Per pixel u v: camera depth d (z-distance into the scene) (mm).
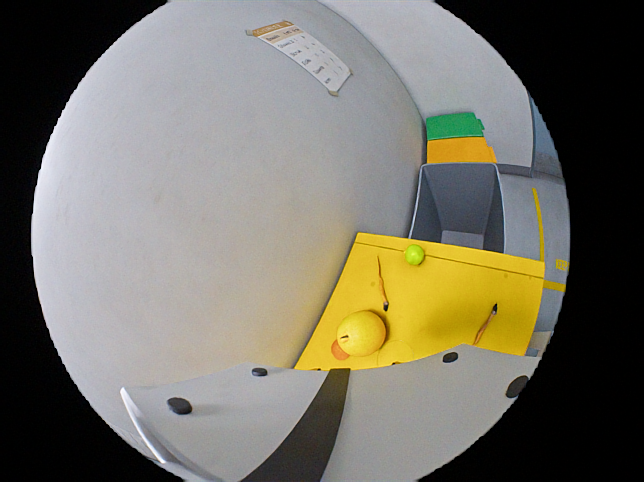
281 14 176
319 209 338
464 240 797
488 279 138
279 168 279
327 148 332
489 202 465
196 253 219
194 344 219
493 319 104
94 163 91
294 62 251
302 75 270
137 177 151
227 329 255
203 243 224
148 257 175
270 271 293
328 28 278
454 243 857
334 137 340
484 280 144
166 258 193
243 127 231
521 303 65
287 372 50
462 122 504
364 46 400
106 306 121
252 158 249
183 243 207
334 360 286
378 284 303
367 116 407
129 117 112
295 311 335
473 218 648
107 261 130
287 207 297
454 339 146
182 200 199
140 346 155
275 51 220
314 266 348
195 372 216
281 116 264
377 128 439
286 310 322
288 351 339
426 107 687
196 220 215
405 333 217
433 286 217
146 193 164
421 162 710
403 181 561
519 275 85
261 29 176
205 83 172
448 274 203
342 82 337
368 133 412
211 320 238
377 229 471
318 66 285
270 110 250
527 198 340
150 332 172
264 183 268
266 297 294
